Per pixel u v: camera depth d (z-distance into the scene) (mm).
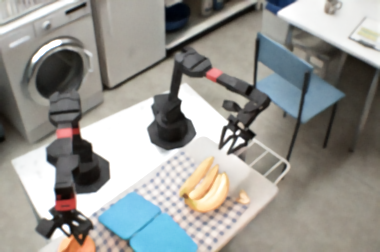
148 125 1939
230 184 1536
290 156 2802
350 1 2780
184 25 3650
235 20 3926
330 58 2799
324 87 2579
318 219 2467
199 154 1632
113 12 2816
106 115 3039
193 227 1410
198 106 2043
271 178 2675
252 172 1575
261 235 2393
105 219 1402
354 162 2771
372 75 3414
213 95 3202
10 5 2422
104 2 2717
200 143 1670
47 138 2876
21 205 2496
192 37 3647
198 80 3319
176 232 1361
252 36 3750
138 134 1912
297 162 2767
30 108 2658
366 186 2634
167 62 3469
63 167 1214
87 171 1661
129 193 1486
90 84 2934
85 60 2728
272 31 3656
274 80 2613
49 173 1750
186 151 1641
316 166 2745
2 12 2257
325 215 2486
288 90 2552
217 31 3792
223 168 1586
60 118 1352
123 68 3164
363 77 3392
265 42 2284
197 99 2077
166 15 3727
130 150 1846
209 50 3592
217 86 3273
